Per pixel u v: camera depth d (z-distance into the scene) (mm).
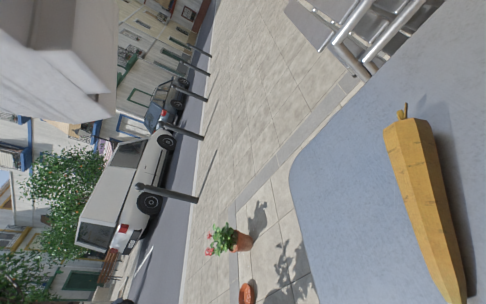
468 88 168
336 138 268
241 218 2082
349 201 224
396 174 167
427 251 142
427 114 186
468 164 153
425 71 200
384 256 179
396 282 167
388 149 176
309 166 294
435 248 138
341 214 227
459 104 169
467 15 187
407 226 172
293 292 1261
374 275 181
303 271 1248
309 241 252
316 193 267
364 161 224
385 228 185
